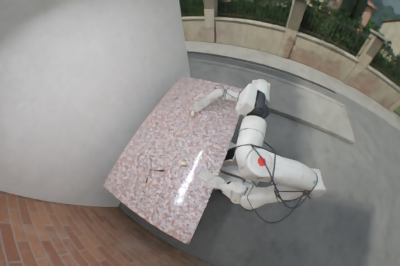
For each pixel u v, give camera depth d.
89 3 0.407
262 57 3.159
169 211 0.733
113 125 1.035
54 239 0.289
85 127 0.761
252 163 0.344
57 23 0.312
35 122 0.389
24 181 0.323
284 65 2.926
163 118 1.166
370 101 2.135
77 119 0.680
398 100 1.428
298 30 2.554
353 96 2.243
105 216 0.919
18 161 0.294
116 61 0.831
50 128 0.493
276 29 2.644
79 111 0.680
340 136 1.579
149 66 1.206
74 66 0.536
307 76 2.655
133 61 0.991
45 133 0.464
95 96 0.774
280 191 0.404
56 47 0.377
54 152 0.541
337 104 1.972
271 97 2.108
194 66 2.796
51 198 0.510
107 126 0.971
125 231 0.895
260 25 2.761
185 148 0.985
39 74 0.344
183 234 0.648
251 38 3.216
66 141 0.625
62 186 0.611
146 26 0.925
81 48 0.527
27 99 0.316
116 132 1.092
